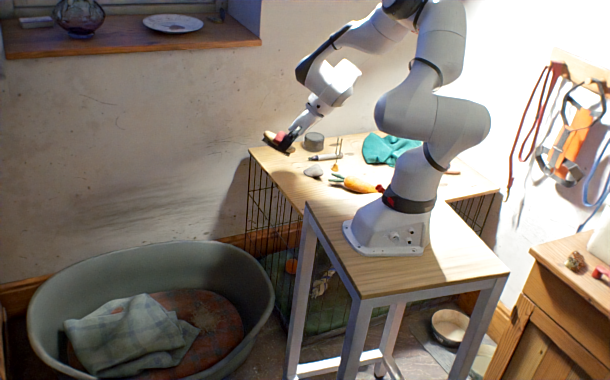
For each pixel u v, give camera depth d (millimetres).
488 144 2147
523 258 2090
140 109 1901
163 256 2219
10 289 2033
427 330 2292
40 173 1863
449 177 2136
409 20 1343
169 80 1891
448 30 1234
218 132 2090
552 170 1841
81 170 1924
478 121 1189
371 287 1235
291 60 2064
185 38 1856
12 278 2030
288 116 2196
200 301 2187
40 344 1766
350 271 1273
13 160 1797
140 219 2145
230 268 2255
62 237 2033
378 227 1318
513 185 2071
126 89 1840
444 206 1555
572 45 1752
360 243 1350
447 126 1191
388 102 1203
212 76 1955
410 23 1355
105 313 2082
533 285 1515
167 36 1854
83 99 1794
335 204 1504
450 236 1434
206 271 2287
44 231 1986
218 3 2151
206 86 1965
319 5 1994
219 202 2274
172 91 1918
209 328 2068
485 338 2289
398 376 1912
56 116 1784
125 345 1945
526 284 1537
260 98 2093
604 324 1336
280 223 2466
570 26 1746
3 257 1968
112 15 1988
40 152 1824
